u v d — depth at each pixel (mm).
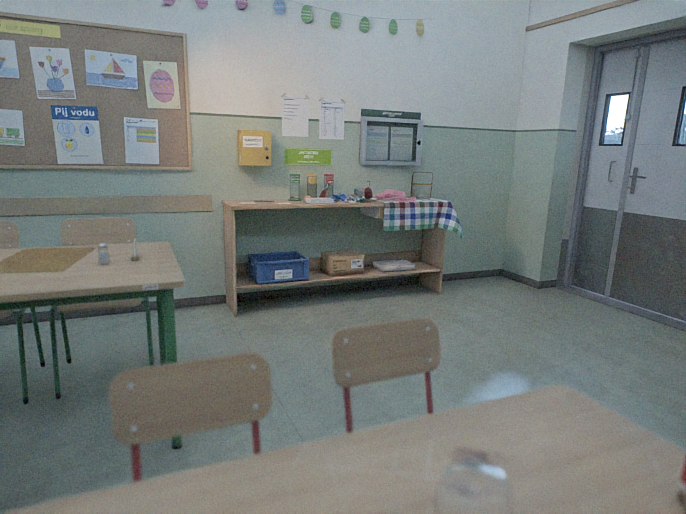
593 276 4260
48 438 1973
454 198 4401
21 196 3043
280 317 3457
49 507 744
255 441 1109
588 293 4293
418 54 3937
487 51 4197
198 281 3618
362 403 2318
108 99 3110
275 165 3660
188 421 1042
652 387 2566
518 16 4247
